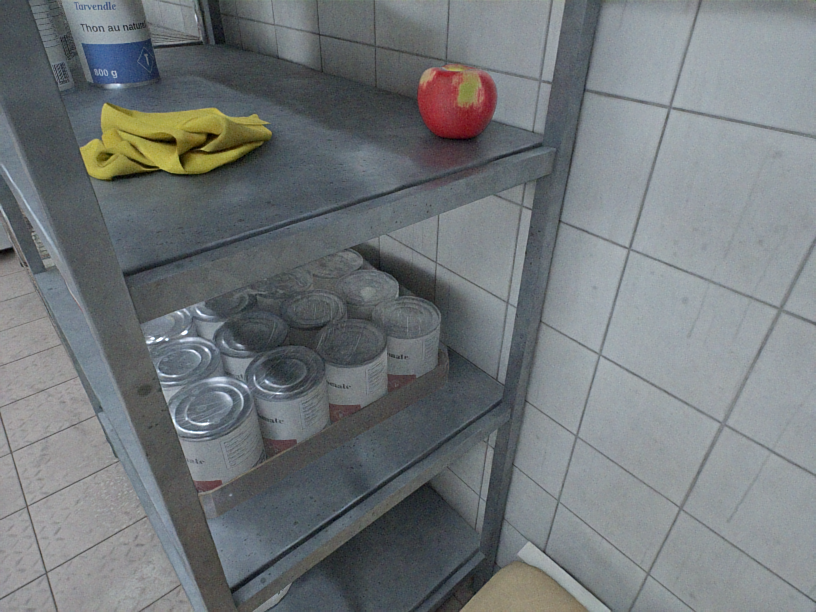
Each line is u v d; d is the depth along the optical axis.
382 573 0.967
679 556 0.683
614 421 0.684
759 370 0.518
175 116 0.530
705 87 0.465
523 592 0.744
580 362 0.692
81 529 1.214
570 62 0.514
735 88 0.449
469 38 0.642
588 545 0.815
